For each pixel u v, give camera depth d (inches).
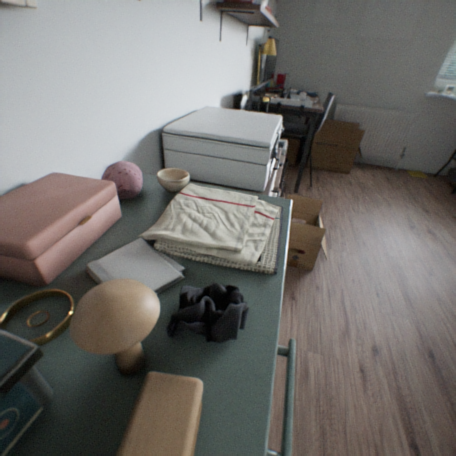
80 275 13.47
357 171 117.65
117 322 7.25
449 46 97.62
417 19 95.70
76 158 20.04
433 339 47.91
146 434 7.12
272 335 11.42
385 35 100.26
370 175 114.70
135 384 9.39
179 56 32.94
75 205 13.93
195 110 41.82
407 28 97.68
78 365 9.78
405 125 110.53
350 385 40.05
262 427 8.59
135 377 9.58
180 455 6.81
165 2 27.53
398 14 96.18
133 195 19.82
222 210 18.79
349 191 99.11
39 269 12.04
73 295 12.40
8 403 6.97
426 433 35.54
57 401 8.77
